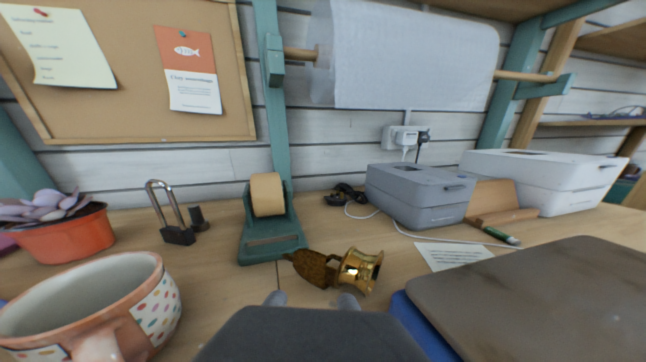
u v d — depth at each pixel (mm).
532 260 172
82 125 364
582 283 146
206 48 368
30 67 317
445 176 345
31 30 301
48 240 246
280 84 359
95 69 337
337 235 334
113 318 125
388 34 462
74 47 321
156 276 150
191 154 446
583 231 342
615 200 572
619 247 189
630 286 143
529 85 537
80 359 103
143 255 175
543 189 383
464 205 348
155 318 148
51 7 298
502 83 589
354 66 338
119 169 419
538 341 107
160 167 439
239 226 366
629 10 643
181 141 416
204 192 490
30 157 357
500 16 501
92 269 164
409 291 141
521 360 98
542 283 146
